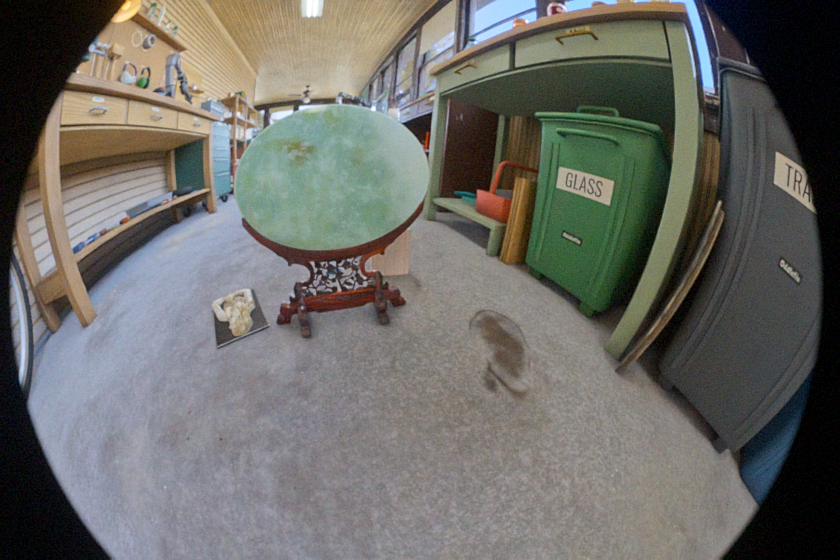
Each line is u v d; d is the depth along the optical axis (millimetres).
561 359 386
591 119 336
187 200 1231
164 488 80
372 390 316
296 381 308
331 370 338
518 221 683
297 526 129
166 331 314
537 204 600
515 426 270
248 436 209
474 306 529
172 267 571
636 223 337
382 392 315
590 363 372
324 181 324
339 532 136
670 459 138
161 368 235
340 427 257
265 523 118
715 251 153
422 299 538
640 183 293
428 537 142
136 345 243
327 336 404
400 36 2086
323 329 419
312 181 316
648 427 213
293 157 283
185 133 741
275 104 4664
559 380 340
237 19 718
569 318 509
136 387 172
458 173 1314
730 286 122
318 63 2802
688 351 216
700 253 162
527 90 566
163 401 187
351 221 378
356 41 2167
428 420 281
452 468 220
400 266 621
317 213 346
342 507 164
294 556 95
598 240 439
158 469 95
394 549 127
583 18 155
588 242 469
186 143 976
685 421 184
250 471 169
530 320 494
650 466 150
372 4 1212
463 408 299
